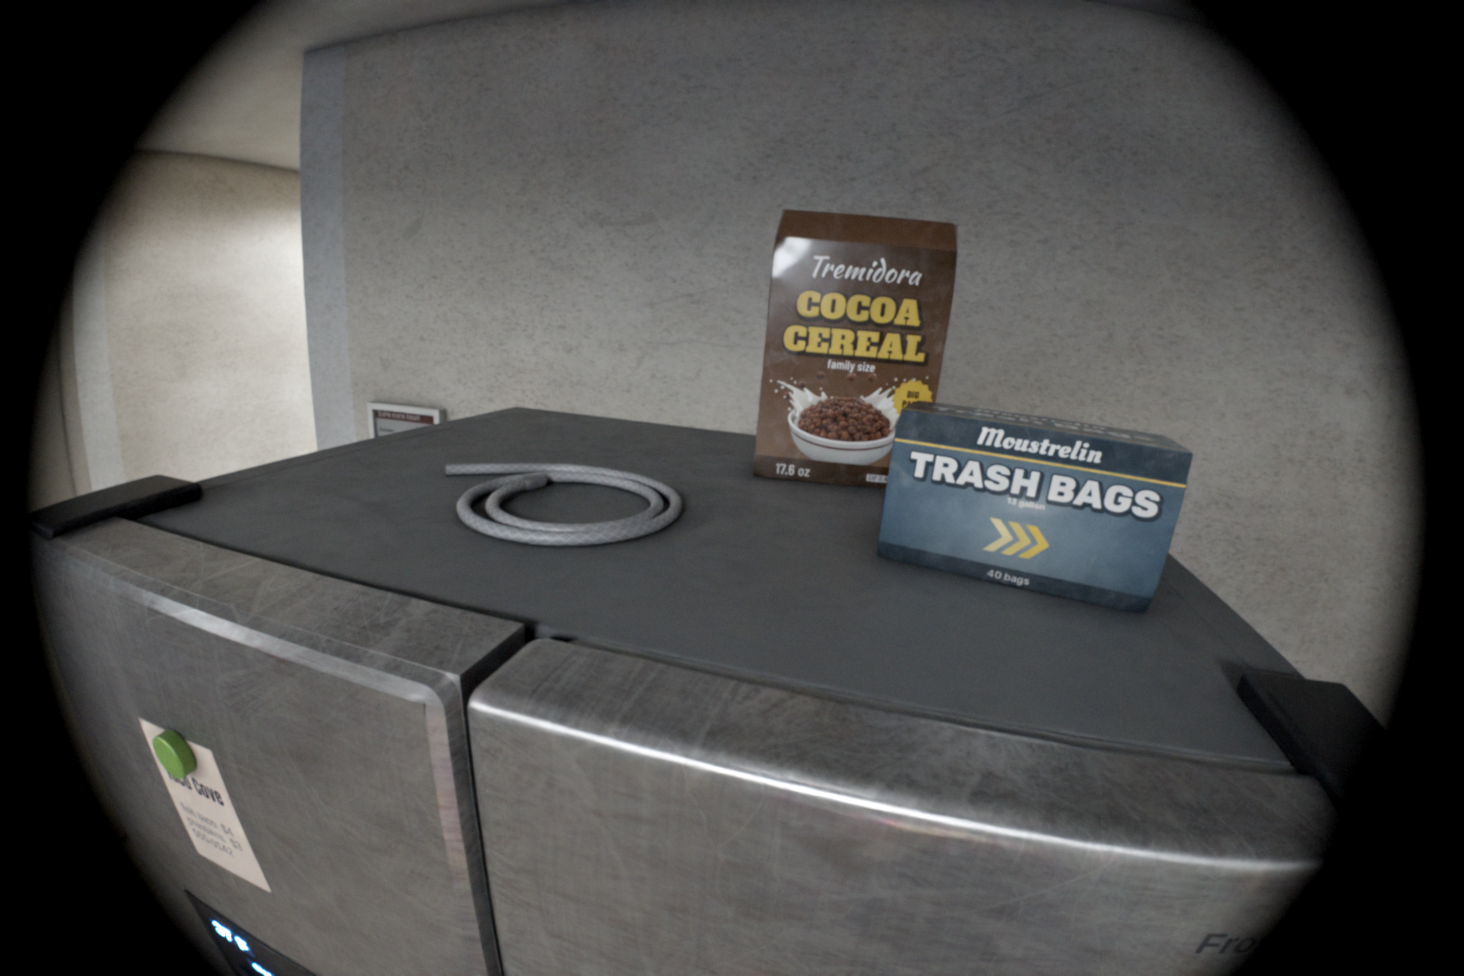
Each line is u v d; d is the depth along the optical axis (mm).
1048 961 220
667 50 869
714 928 260
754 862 242
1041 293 837
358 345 1164
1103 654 347
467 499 507
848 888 234
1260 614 871
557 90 927
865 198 863
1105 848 202
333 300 1151
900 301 620
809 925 245
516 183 989
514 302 1051
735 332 967
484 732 261
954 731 259
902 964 239
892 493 459
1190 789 224
